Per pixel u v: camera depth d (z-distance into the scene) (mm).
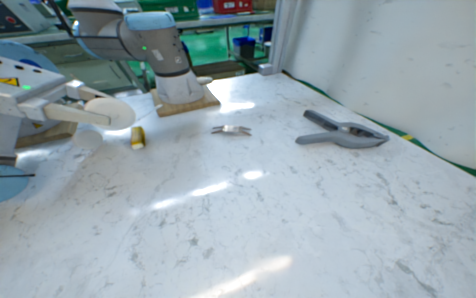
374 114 372
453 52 237
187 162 307
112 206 250
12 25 894
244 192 260
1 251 211
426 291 172
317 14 388
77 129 389
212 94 457
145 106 453
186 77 386
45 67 271
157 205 249
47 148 346
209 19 1107
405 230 214
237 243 209
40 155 332
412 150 310
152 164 306
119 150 335
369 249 200
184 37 3836
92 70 1156
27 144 348
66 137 367
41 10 1459
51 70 279
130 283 185
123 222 233
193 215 236
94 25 303
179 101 417
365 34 321
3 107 147
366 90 356
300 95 469
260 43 2742
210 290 178
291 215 232
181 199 255
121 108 206
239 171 289
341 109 413
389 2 271
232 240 212
